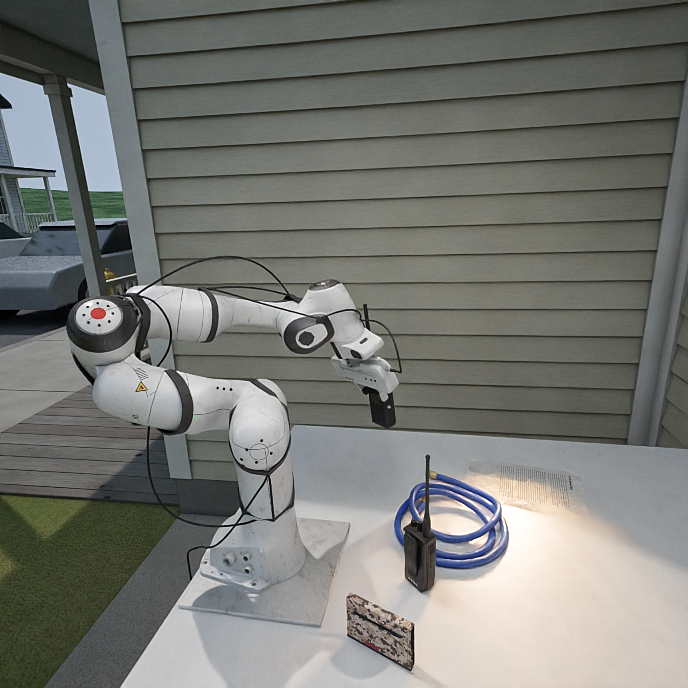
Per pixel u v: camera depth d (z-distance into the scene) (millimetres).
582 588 921
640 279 1712
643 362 1790
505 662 780
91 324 778
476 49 1587
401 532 1067
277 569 940
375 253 1835
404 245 1812
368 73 1665
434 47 1606
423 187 1739
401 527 1105
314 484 1286
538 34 1550
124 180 1902
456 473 1316
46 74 3624
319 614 870
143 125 1841
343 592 928
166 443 2251
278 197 1832
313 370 2029
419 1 1577
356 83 1677
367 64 1649
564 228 1710
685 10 1477
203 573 967
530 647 805
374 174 1758
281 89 1722
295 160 1784
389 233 1812
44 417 3530
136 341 886
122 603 1850
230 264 1951
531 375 1884
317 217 1834
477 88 1618
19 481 2699
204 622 873
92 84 3978
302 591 923
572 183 1657
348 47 1649
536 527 1092
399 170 1741
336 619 869
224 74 1733
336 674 769
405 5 1586
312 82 1700
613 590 915
